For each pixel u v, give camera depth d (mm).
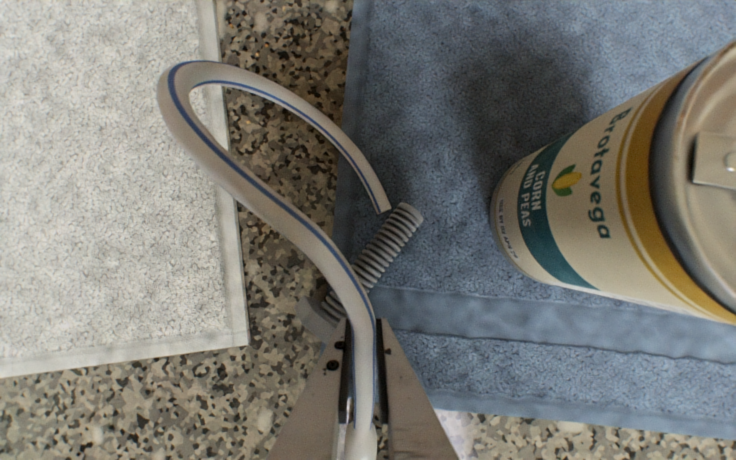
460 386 133
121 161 144
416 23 146
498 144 141
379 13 146
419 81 144
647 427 130
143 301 139
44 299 140
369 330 82
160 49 148
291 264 143
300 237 69
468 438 136
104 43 149
